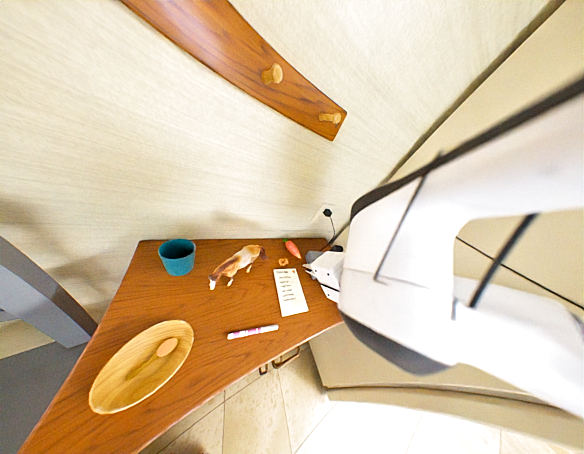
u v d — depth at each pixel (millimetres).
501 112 450
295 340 434
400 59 375
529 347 118
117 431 268
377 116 449
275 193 513
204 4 231
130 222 412
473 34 411
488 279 116
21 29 229
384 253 121
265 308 459
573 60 403
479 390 489
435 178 98
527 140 66
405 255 126
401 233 131
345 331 847
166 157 334
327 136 415
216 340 364
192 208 441
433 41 382
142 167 335
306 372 1041
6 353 630
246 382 894
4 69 242
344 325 853
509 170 72
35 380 474
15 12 223
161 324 328
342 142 465
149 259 428
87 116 274
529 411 434
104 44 240
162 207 409
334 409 989
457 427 1277
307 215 674
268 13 261
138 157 322
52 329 444
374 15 311
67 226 380
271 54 275
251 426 815
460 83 487
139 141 306
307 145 429
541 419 425
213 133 331
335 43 310
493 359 119
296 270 618
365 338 129
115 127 287
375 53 347
